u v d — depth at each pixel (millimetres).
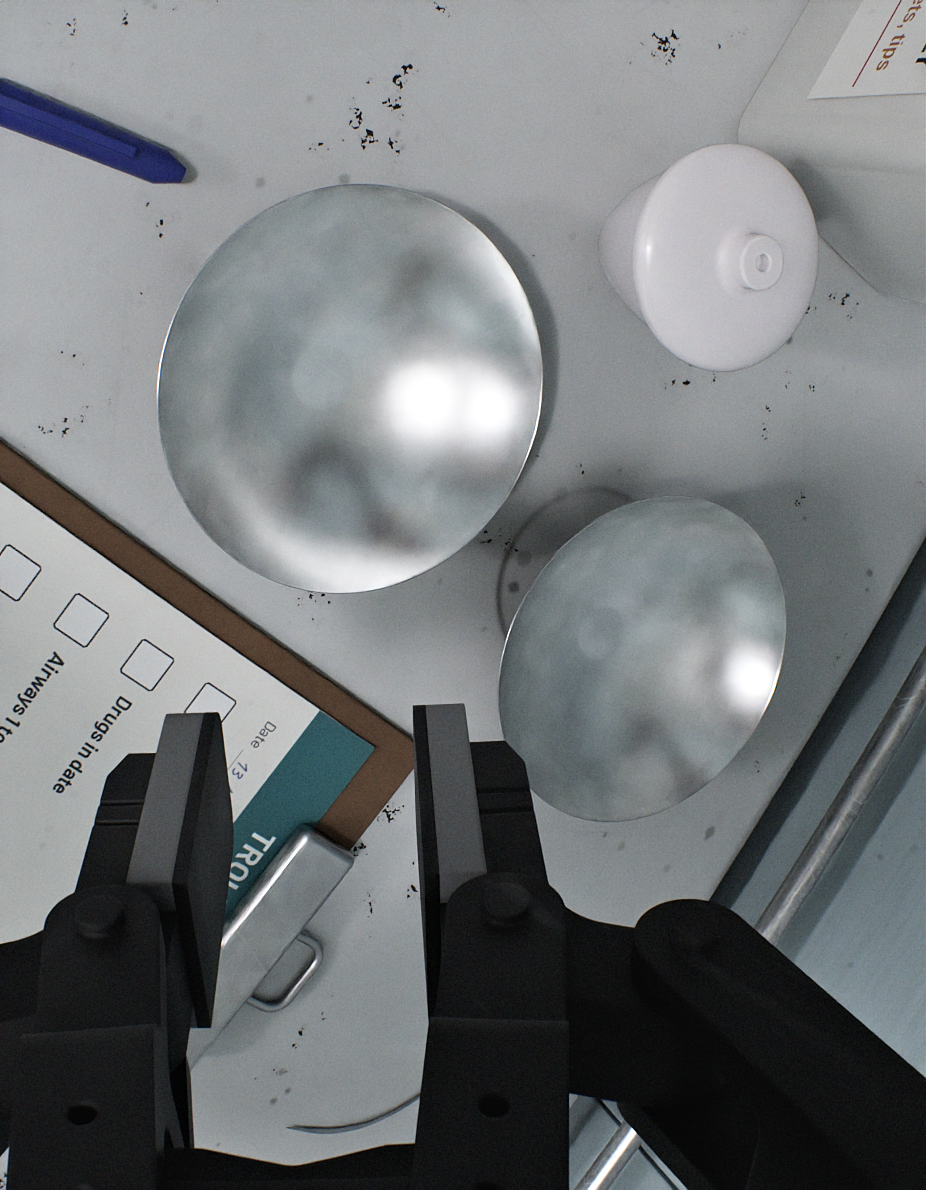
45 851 333
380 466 338
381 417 338
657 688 400
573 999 121
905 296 377
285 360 324
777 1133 104
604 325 361
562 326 355
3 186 282
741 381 387
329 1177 98
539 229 343
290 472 329
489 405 334
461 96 322
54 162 285
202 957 138
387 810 380
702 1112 125
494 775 155
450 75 319
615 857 424
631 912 435
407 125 319
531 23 323
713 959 118
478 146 329
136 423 314
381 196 296
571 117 337
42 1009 112
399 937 396
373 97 313
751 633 392
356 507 334
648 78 342
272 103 303
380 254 315
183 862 134
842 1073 104
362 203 298
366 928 390
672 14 339
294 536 324
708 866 444
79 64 280
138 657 328
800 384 397
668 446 383
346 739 362
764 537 409
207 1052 380
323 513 330
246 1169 99
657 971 117
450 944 121
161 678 333
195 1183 96
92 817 336
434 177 326
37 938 128
